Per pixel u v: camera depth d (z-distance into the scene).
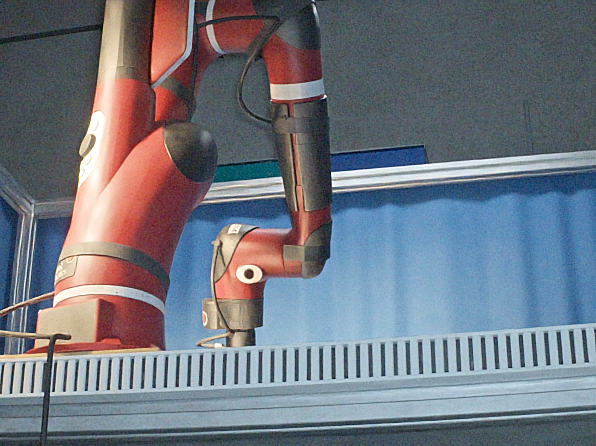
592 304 2.443
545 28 3.639
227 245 1.868
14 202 2.723
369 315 2.544
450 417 1.092
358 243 2.618
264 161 3.048
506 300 2.485
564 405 1.065
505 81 3.588
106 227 1.298
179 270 2.686
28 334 1.211
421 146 2.966
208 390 1.107
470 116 3.561
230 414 1.131
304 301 2.574
